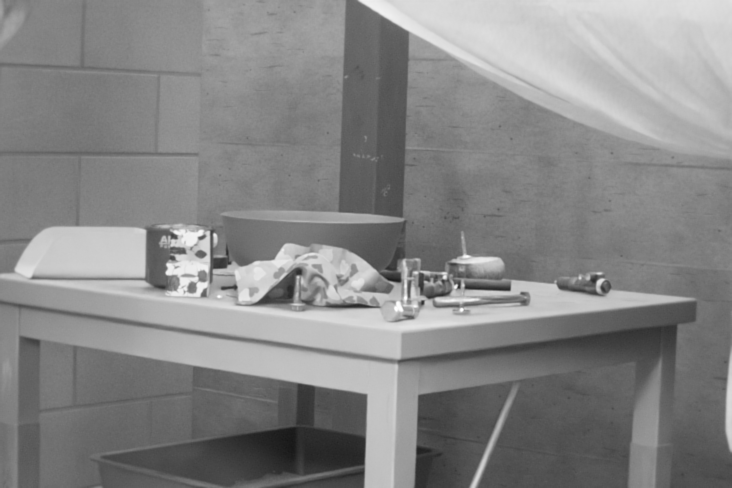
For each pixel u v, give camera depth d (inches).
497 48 59.10
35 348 104.44
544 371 95.05
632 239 148.08
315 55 169.53
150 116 174.29
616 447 149.66
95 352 170.98
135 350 97.02
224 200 177.72
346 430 151.31
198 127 179.40
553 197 152.95
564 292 106.44
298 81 171.00
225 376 178.44
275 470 117.28
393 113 149.69
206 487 98.73
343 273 96.37
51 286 100.04
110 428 173.10
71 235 102.70
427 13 58.66
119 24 170.27
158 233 98.91
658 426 104.47
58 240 102.43
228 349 92.51
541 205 153.77
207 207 179.26
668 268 145.97
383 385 85.91
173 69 176.16
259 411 175.64
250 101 175.07
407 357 84.70
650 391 104.63
